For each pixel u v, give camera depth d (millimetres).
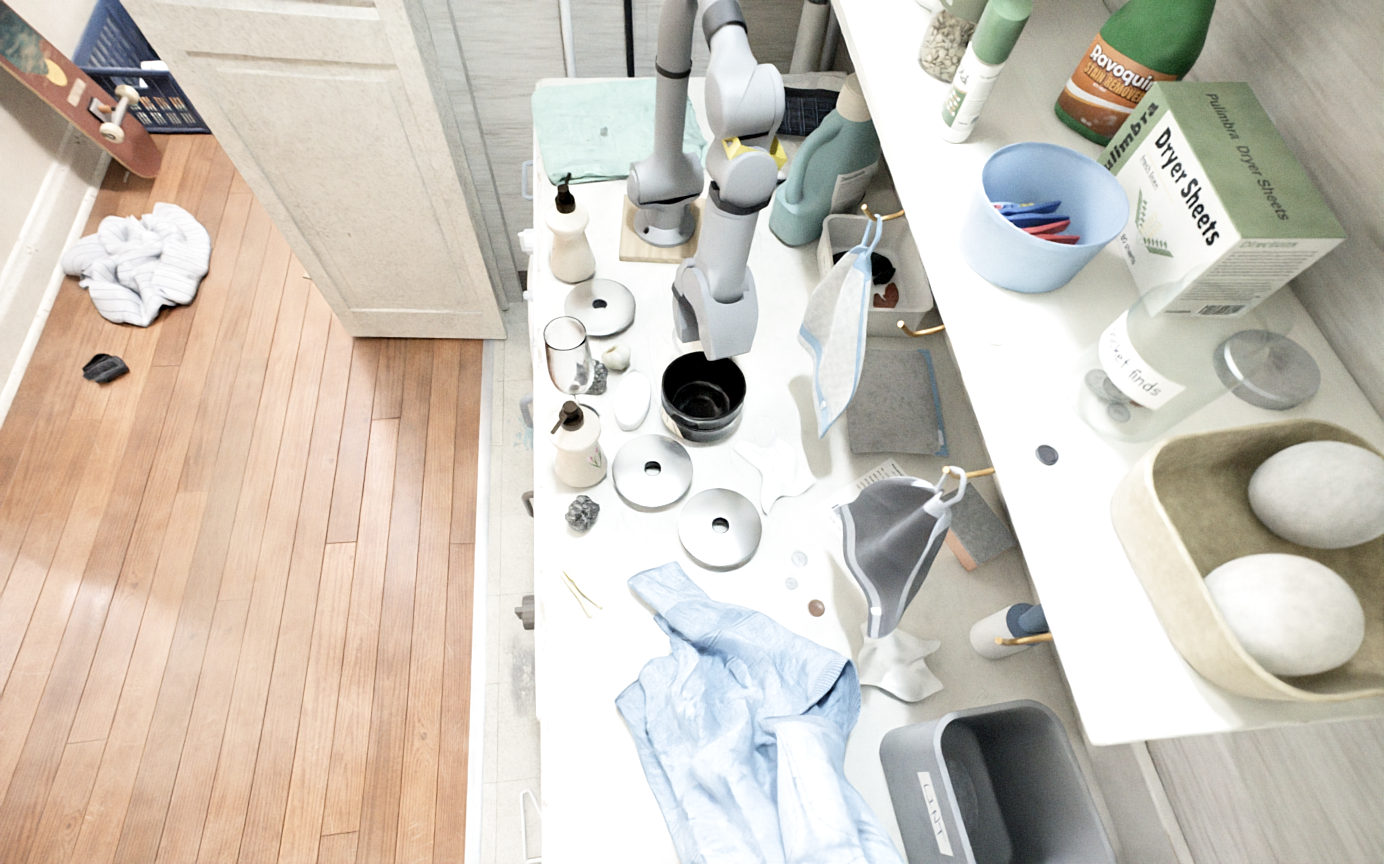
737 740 677
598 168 1199
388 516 1835
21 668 1605
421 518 1838
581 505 861
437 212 1647
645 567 893
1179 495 454
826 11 1398
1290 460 415
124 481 1830
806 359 1066
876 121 638
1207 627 376
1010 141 619
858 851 525
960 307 523
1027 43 692
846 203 1126
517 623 1724
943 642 873
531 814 1529
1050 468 461
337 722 1591
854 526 776
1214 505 452
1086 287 541
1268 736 608
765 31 1522
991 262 521
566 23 1399
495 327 2055
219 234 2246
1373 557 432
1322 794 568
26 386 1942
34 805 1484
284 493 1844
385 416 1974
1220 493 457
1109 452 471
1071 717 840
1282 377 494
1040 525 441
